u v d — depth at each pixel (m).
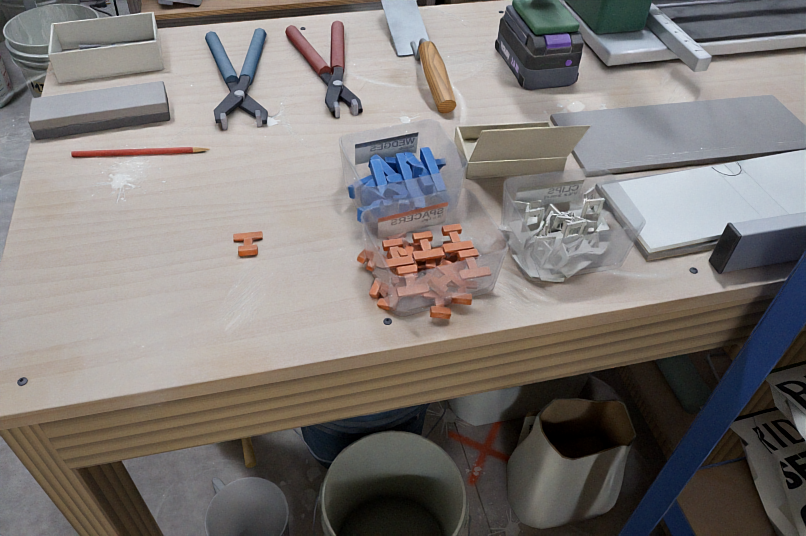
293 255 0.638
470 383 0.643
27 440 0.564
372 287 0.602
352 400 0.617
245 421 0.601
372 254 0.585
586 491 1.235
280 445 1.444
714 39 0.902
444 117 0.806
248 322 0.580
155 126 0.779
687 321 0.654
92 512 0.672
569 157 0.757
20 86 2.408
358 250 0.645
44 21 2.243
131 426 0.567
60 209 0.675
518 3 0.849
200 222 0.667
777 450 0.802
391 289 0.596
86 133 0.766
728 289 0.621
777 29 0.921
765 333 0.627
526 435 1.336
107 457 0.592
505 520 1.341
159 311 0.586
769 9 0.965
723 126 0.795
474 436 1.471
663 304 0.611
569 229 0.612
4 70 2.300
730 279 0.630
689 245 0.649
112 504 0.710
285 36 0.937
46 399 0.521
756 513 0.823
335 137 0.772
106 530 0.705
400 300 0.602
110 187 0.701
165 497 1.356
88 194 0.692
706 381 1.430
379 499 1.360
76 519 0.675
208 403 0.569
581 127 0.652
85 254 0.632
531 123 0.765
